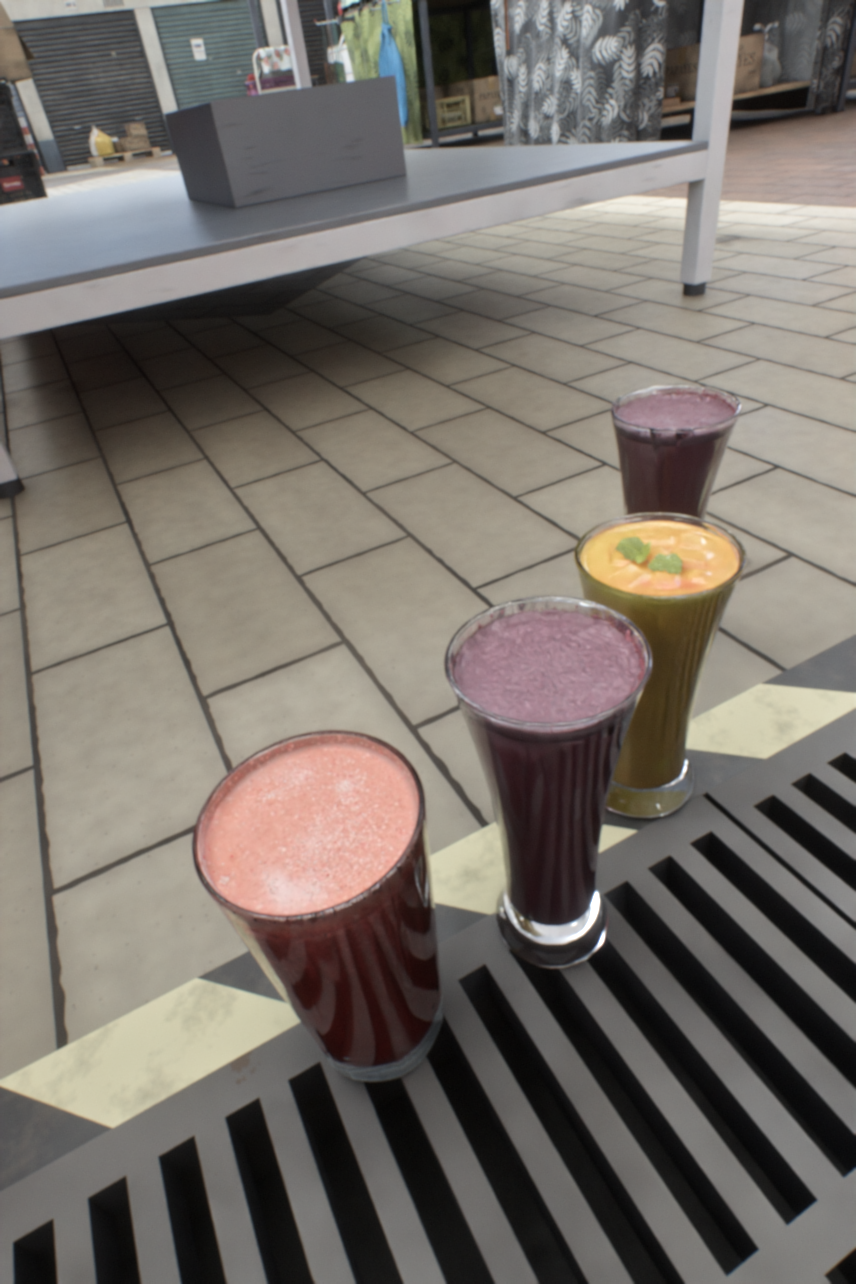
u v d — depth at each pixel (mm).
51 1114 326
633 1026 325
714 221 1211
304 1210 286
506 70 3652
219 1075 330
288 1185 293
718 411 433
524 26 3445
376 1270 376
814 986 329
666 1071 309
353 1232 390
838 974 349
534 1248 376
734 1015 334
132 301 874
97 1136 316
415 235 992
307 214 1003
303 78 2348
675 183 1140
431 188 1072
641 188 1116
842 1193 269
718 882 376
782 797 413
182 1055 339
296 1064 330
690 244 1236
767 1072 327
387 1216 281
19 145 4755
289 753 277
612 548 351
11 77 4318
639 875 384
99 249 978
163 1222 288
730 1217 273
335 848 240
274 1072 328
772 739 448
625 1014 329
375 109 1224
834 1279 352
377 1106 434
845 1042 315
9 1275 281
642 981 340
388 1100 437
